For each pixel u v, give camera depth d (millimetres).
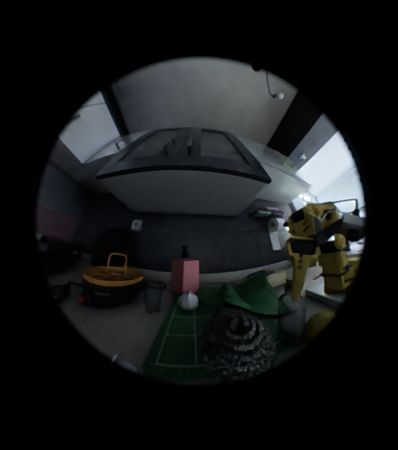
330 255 66
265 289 171
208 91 398
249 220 528
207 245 440
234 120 670
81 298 56
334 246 64
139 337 55
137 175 226
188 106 548
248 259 421
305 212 96
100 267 157
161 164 208
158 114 591
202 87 362
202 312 138
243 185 275
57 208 207
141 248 397
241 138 468
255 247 453
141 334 62
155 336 65
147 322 90
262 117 552
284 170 337
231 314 65
